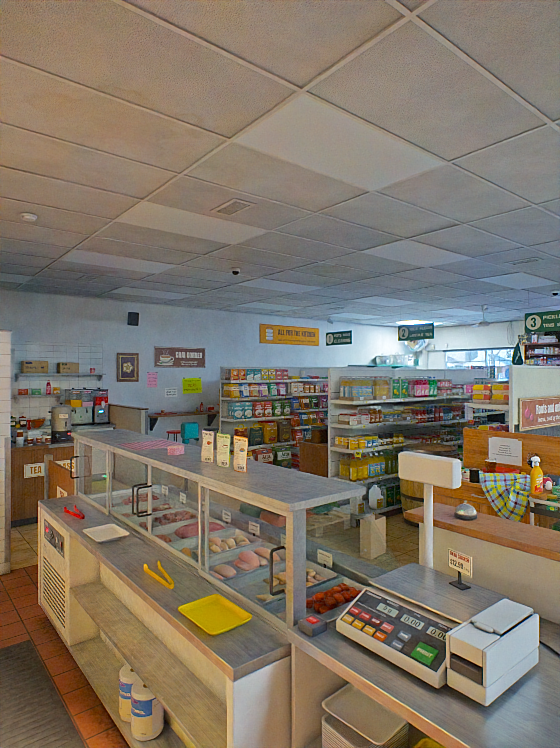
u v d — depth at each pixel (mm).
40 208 3852
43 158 2962
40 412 7777
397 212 3961
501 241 4831
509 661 1245
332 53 1998
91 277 6545
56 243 4903
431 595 1506
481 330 12724
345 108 2408
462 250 5181
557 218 4127
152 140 2734
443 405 7231
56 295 7941
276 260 5623
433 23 1824
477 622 1290
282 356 10962
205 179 3285
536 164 3052
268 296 8246
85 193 3535
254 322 10470
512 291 7760
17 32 1869
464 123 2551
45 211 3920
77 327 8149
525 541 1600
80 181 3324
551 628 1563
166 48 1959
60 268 6057
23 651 2987
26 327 7659
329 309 9819
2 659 2905
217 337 9881
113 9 1752
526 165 3067
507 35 1886
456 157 2955
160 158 2964
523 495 3420
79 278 6617
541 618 1627
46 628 3268
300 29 1856
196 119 2510
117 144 2782
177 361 9304
